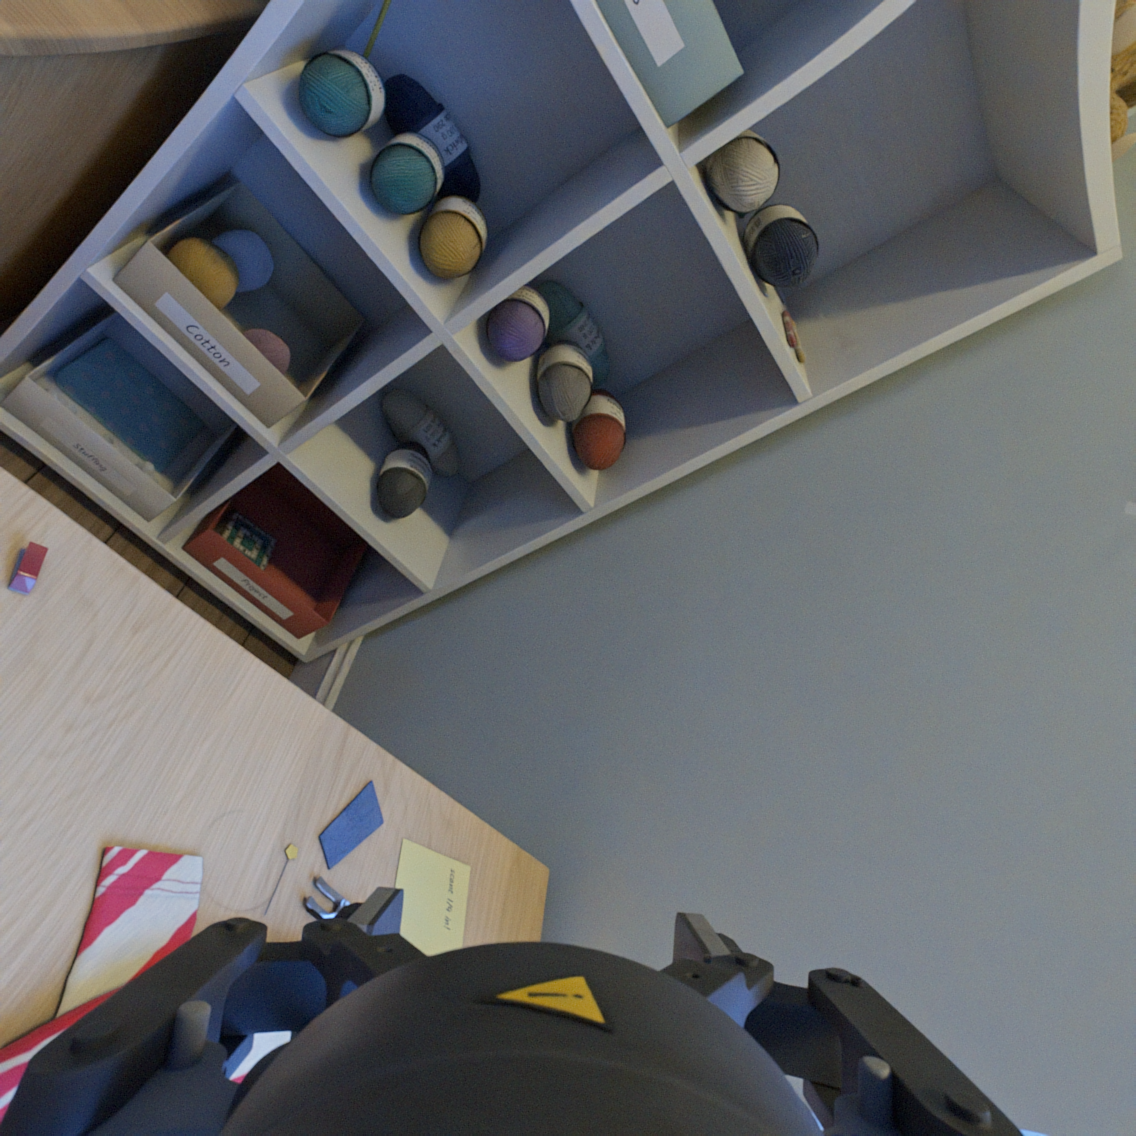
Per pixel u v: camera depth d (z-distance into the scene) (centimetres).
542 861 74.8
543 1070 5.4
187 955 13.2
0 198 80.3
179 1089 10.5
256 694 50.7
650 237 111.6
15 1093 9.8
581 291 118.4
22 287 112.3
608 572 102.7
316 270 117.0
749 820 63.5
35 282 115.1
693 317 119.4
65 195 92.0
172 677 46.1
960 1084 11.1
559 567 112.0
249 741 48.9
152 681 44.9
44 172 82.0
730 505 95.6
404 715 110.9
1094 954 43.5
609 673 87.9
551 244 83.6
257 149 108.3
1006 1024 43.6
